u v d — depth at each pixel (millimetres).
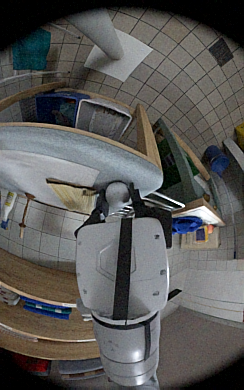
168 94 343
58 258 448
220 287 396
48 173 134
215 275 554
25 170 116
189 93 265
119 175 140
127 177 143
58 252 463
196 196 268
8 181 151
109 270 68
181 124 574
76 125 413
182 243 923
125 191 139
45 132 69
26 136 56
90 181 158
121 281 56
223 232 696
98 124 540
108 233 90
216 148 583
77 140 89
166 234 97
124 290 50
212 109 287
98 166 122
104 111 467
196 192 281
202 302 461
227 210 708
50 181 149
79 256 80
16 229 337
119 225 93
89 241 88
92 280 63
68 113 394
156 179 141
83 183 166
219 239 613
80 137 92
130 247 75
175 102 392
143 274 61
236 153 382
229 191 706
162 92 341
